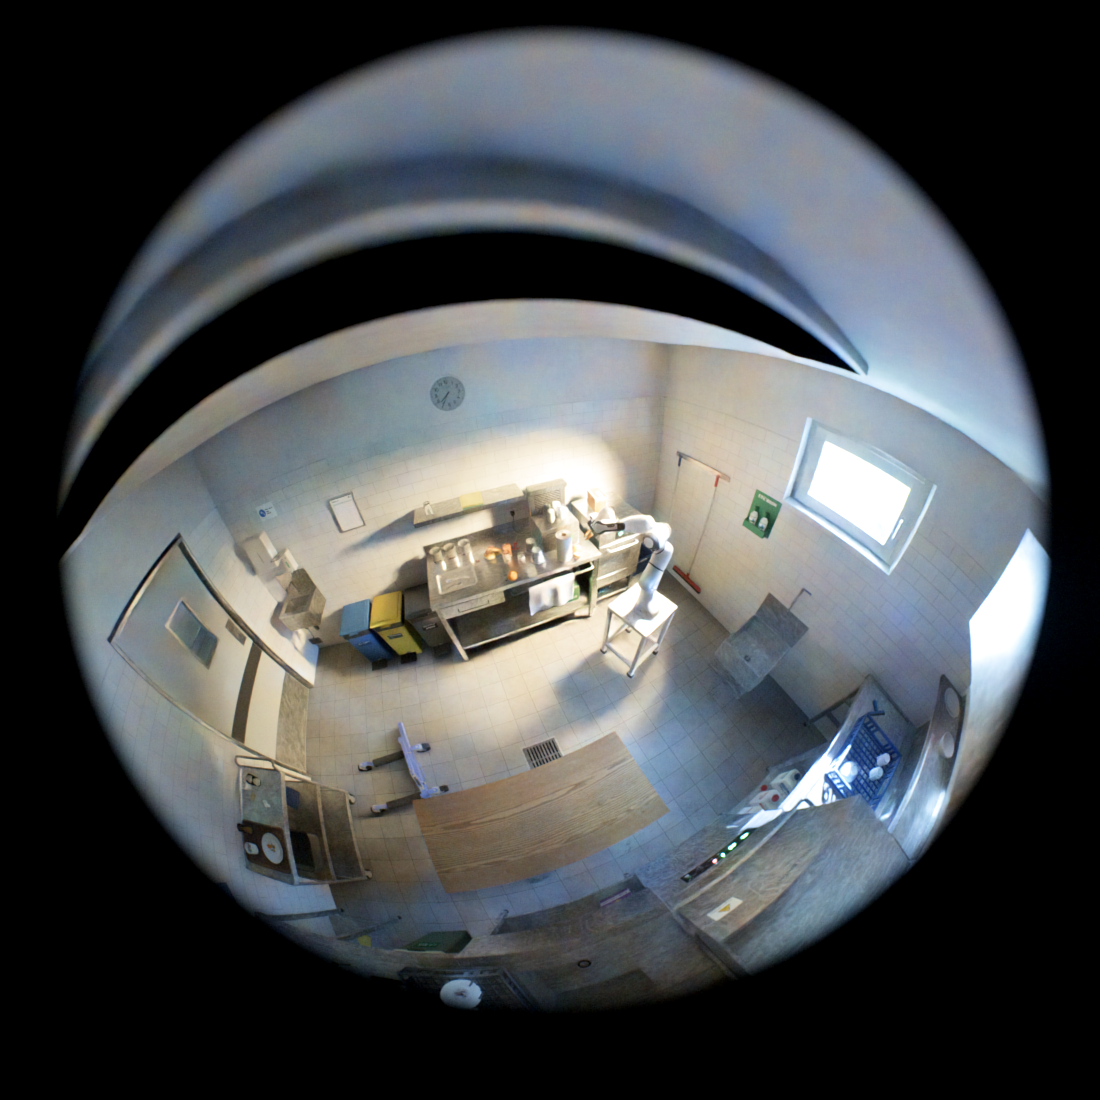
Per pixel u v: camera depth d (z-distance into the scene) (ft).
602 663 7.612
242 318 0.237
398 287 0.540
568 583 7.115
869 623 3.232
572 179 0.247
